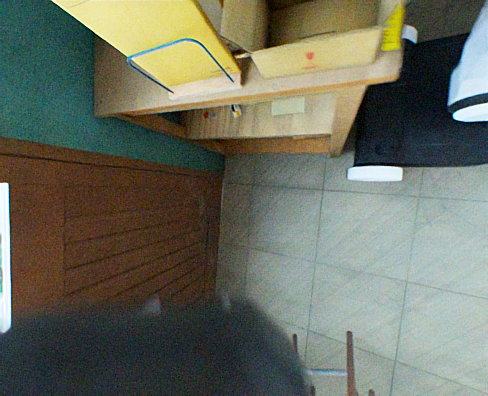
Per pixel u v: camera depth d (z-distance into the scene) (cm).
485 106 54.9
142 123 62.9
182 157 90.1
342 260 101.4
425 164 75.8
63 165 50.1
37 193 46.2
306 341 110.8
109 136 59.6
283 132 65.1
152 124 65.7
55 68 46.7
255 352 5.2
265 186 117.0
